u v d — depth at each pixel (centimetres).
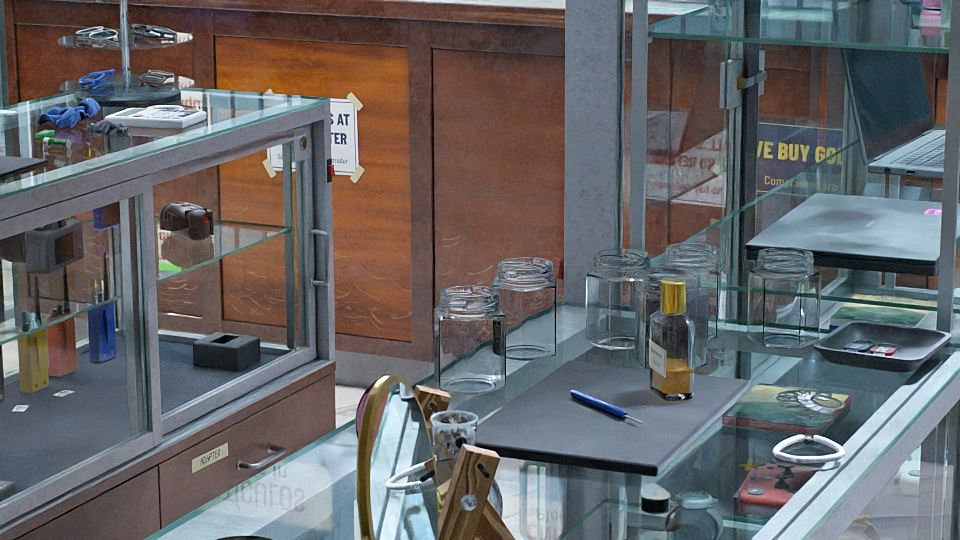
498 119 524.9
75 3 568.5
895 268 260.0
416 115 532.9
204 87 556.9
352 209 547.3
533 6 513.0
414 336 546.5
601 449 201.8
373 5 528.9
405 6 525.3
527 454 202.0
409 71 531.1
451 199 534.9
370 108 539.0
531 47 516.5
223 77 555.0
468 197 532.8
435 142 533.4
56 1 570.9
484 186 530.3
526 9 512.2
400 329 548.9
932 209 285.9
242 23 548.5
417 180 536.6
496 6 515.3
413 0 526.0
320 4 535.0
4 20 578.7
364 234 547.4
